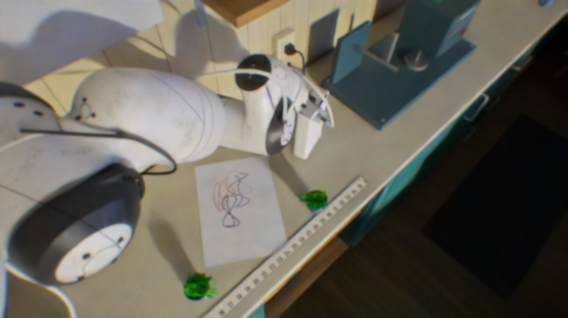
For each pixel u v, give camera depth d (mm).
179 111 375
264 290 829
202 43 864
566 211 1964
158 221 918
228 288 830
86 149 322
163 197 956
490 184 2040
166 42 789
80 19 484
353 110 1131
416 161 1320
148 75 364
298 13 1051
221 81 1002
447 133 1443
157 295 817
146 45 758
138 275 841
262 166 1017
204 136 420
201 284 778
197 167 1011
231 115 647
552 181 2064
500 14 1452
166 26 763
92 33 507
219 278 842
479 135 2247
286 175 1004
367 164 1030
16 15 429
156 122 351
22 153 296
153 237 894
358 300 1679
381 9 1401
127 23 535
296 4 1019
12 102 329
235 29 912
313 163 1028
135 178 337
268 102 611
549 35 2355
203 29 839
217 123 439
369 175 1010
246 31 945
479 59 1295
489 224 1905
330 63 1265
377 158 1043
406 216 1925
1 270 340
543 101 2424
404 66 1221
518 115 2348
